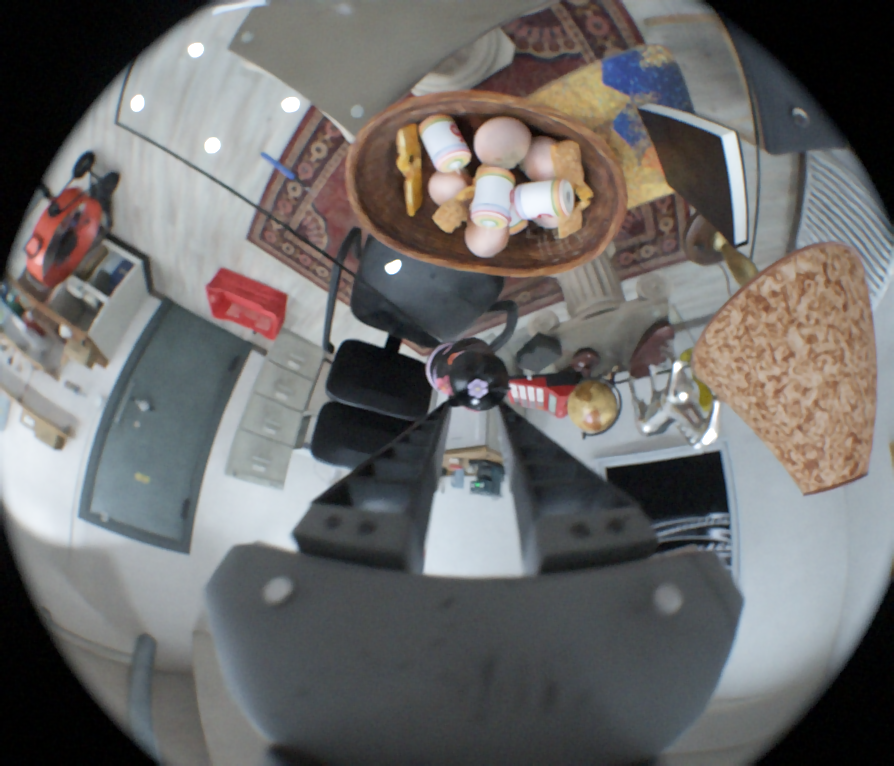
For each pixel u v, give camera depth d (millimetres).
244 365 2002
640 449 1322
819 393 100
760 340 159
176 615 903
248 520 1753
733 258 243
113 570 603
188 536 1269
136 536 889
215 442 1677
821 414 99
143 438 1140
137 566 805
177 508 1265
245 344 2032
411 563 57
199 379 1627
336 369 980
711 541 840
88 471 657
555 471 85
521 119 201
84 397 698
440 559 1919
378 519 58
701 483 999
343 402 977
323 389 2184
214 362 1758
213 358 1753
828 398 90
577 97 175
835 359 78
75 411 614
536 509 61
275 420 1696
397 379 1094
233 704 517
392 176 305
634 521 51
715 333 218
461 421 1669
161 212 688
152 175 456
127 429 1027
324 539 51
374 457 90
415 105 157
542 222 317
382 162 269
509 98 144
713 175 124
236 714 454
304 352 1989
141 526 958
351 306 944
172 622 841
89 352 630
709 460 1008
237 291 1273
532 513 61
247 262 1215
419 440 115
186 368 1531
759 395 179
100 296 620
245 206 862
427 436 114
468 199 302
